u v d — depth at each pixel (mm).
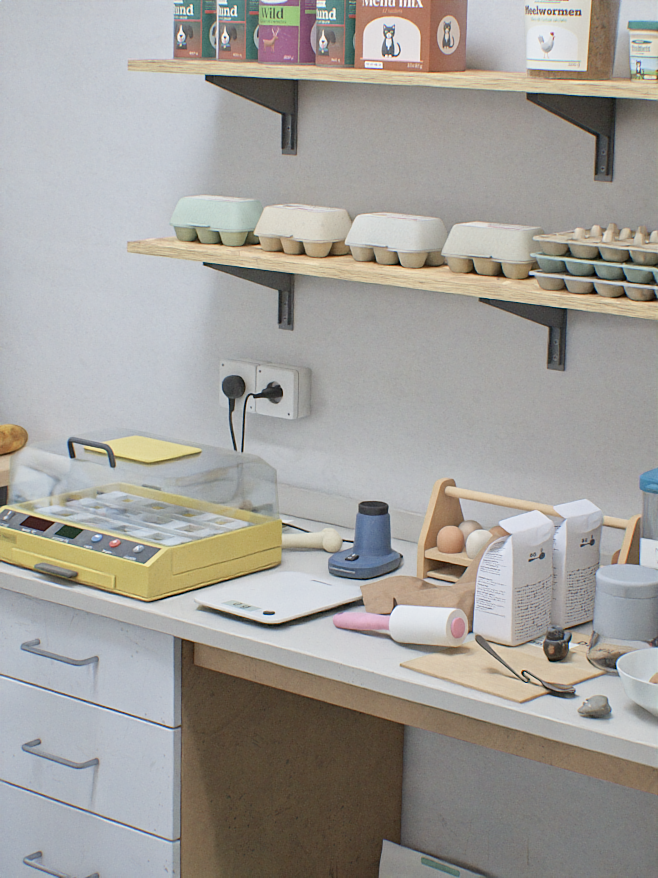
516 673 2814
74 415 4017
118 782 3236
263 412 3653
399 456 3542
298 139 3576
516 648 2952
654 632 2851
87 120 3880
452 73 3150
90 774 3274
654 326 3198
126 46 3792
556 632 2882
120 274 3886
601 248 2977
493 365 3394
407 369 3504
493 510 3437
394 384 3526
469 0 3318
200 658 3142
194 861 3226
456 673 2837
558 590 3027
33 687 3327
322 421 3635
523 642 2972
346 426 3604
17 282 4062
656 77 2945
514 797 3497
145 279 3848
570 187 3254
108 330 3927
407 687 2824
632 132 3171
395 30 3185
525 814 3488
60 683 3285
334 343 3593
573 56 2981
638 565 2904
